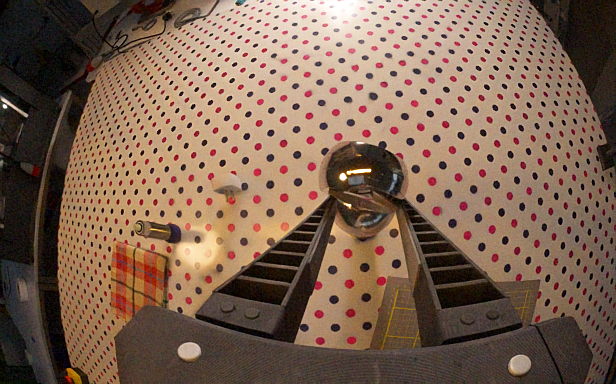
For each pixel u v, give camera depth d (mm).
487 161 368
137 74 661
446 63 455
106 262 438
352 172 132
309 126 460
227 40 607
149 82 624
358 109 454
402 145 413
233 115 505
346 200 151
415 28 504
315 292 352
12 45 3093
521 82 403
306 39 547
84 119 669
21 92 686
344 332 317
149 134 544
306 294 90
